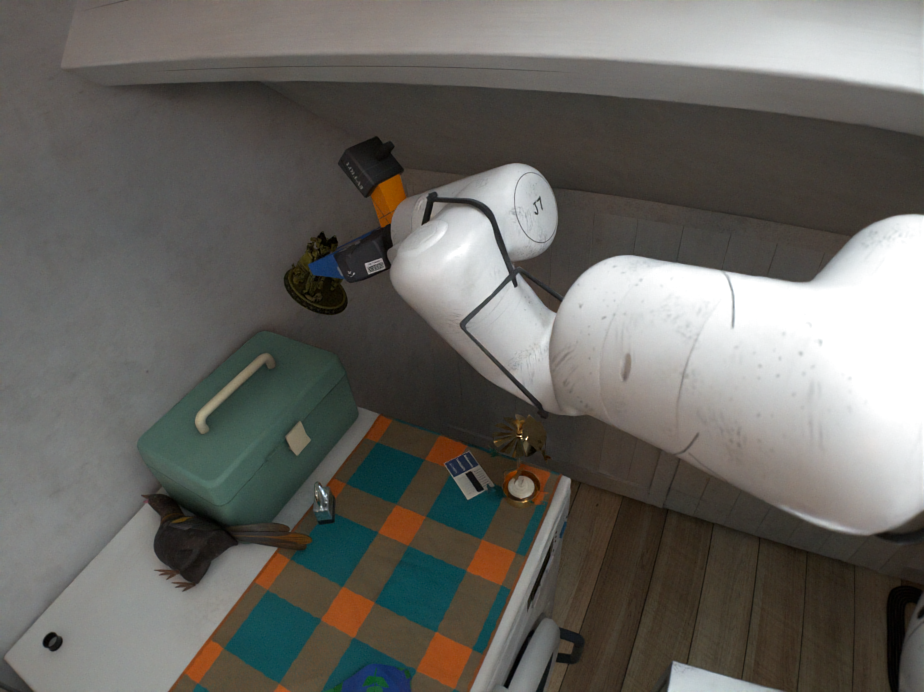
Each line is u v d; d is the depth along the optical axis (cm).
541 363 38.3
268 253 94.9
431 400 177.6
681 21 29.9
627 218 111.0
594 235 117.1
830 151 58.9
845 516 15.2
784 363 16.4
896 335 14.8
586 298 24.0
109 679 57.8
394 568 67.8
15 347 58.7
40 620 63.6
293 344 82.8
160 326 77.7
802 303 17.3
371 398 141.2
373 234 51.3
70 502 69.4
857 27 26.0
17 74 51.3
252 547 71.5
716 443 18.5
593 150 83.1
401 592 65.3
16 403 60.1
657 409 20.5
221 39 44.8
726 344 18.1
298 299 64.4
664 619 137.0
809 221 89.9
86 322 66.7
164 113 69.5
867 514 14.8
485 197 37.4
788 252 99.3
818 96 28.8
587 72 34.2
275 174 91.6
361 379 134.4
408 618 62.7
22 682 65.5
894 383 14.1
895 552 130.7
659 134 69.3
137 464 79.0
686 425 19.4
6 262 55.6
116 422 74.1
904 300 15.7
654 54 30.6
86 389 68.7
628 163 85.2
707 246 106.6
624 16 31.3
